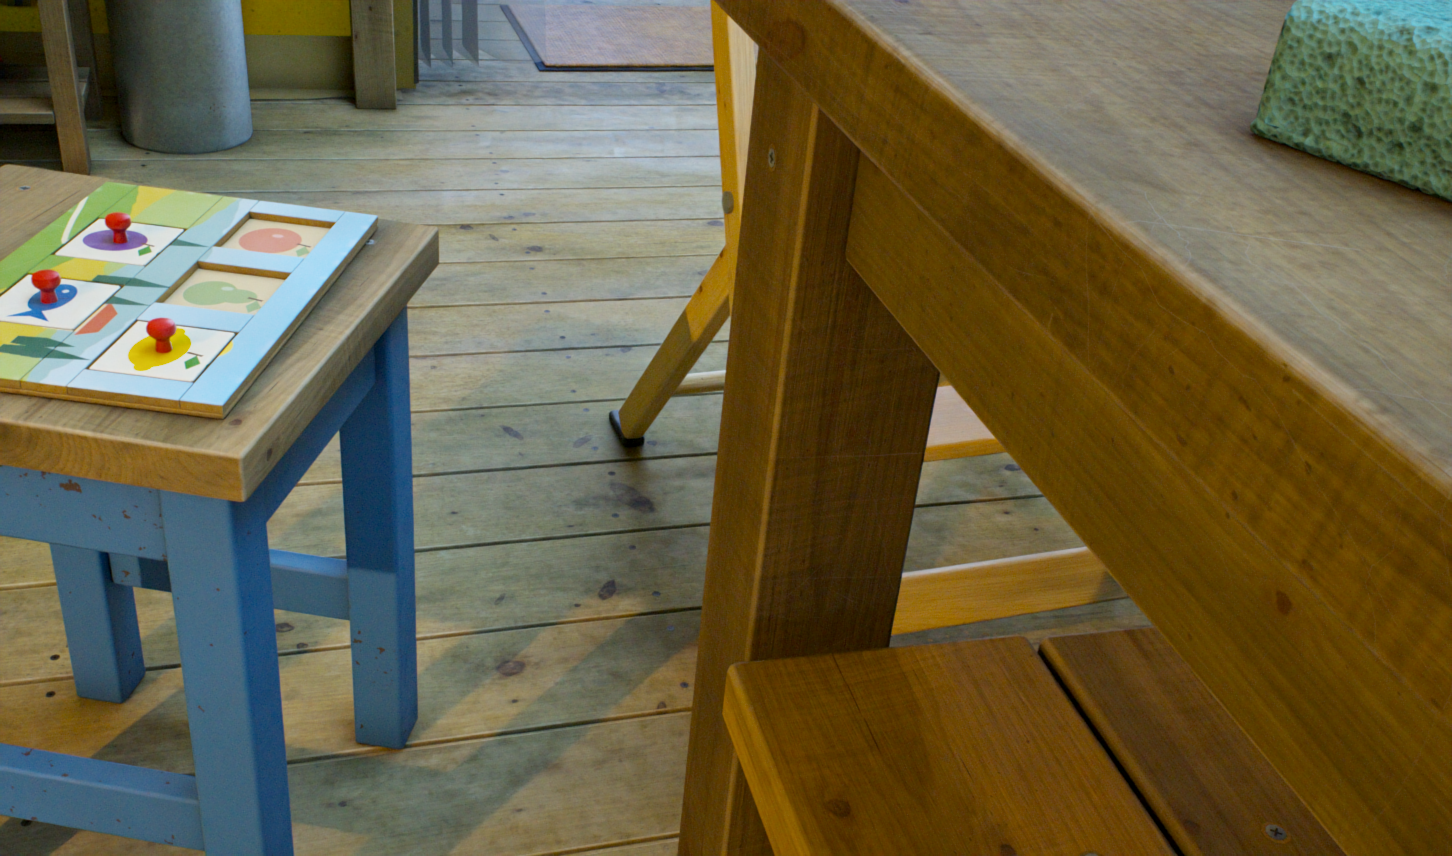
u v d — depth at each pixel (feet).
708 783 2.432
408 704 3.844
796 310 1.866
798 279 1.843
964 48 1.132
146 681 4.027
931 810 1.810
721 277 4.109
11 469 2.586
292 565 3.653
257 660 2.741
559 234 7.003
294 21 8.284
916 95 1.088
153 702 3.957
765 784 1.862
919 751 1.900
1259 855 1.795
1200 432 0.768
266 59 8.346
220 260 2.944
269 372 2.629
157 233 3.030
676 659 4.284
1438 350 0.712
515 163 7.788
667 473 5.183
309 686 4.058
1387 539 0.641
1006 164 0.957
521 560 4.652
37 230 3.067
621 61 9.475
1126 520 1.232
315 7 8.272
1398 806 0.945
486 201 7.285
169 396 2.463
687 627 4.420
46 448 2.432
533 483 5.052
